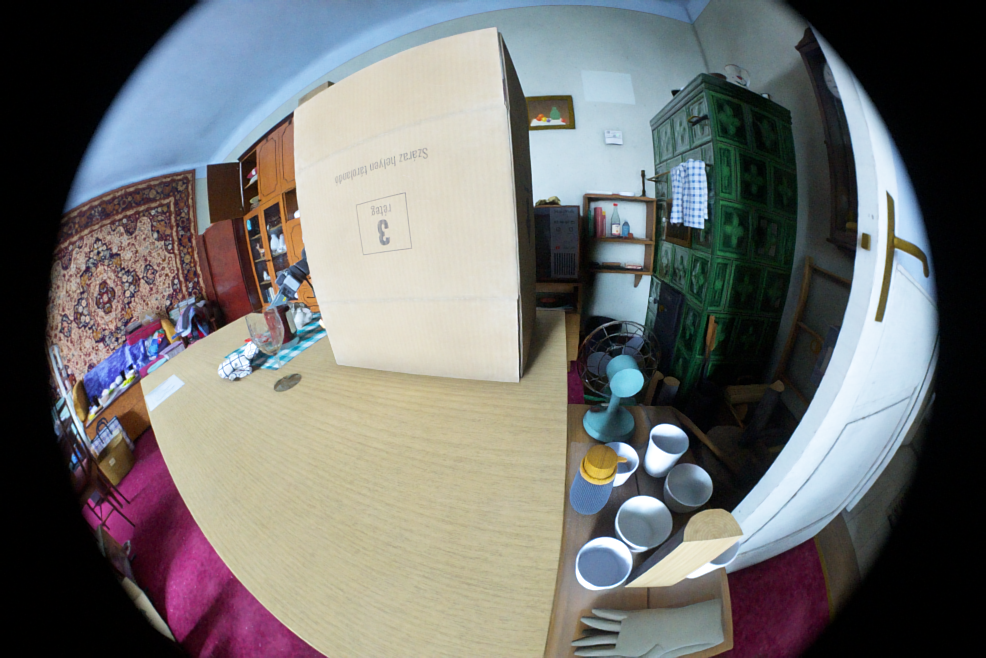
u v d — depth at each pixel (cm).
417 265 33.7
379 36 115.3
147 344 134.1
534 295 53.6
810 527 24.6
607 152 139.5
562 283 144.6
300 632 7.3
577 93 123.9
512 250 30.2
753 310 83.9
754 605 22.6
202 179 201.7
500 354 36.8
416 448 27.5
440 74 21.5
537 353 45.7
